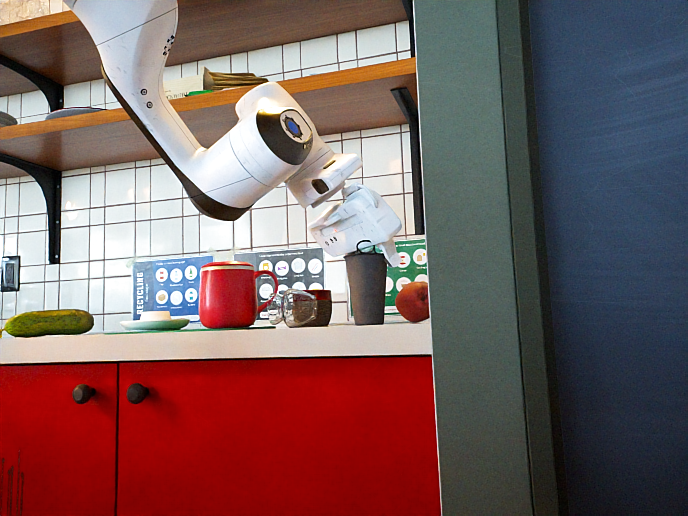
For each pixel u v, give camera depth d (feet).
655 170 1.807
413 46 4.885
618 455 1.759
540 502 1.566
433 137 1.767
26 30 4.922
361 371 2.525
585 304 1.828
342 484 2.501
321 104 4.334
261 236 5.154
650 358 1.759
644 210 1.804
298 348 2.538
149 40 2.106
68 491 2.922
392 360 2.488
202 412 2.741
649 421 1.743
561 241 1.868
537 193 1.856
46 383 3.031
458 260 1.706
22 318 3.278
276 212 5.133
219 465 2.686
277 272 5.064
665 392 1.738
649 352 1.761
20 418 3.058
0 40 5.054
